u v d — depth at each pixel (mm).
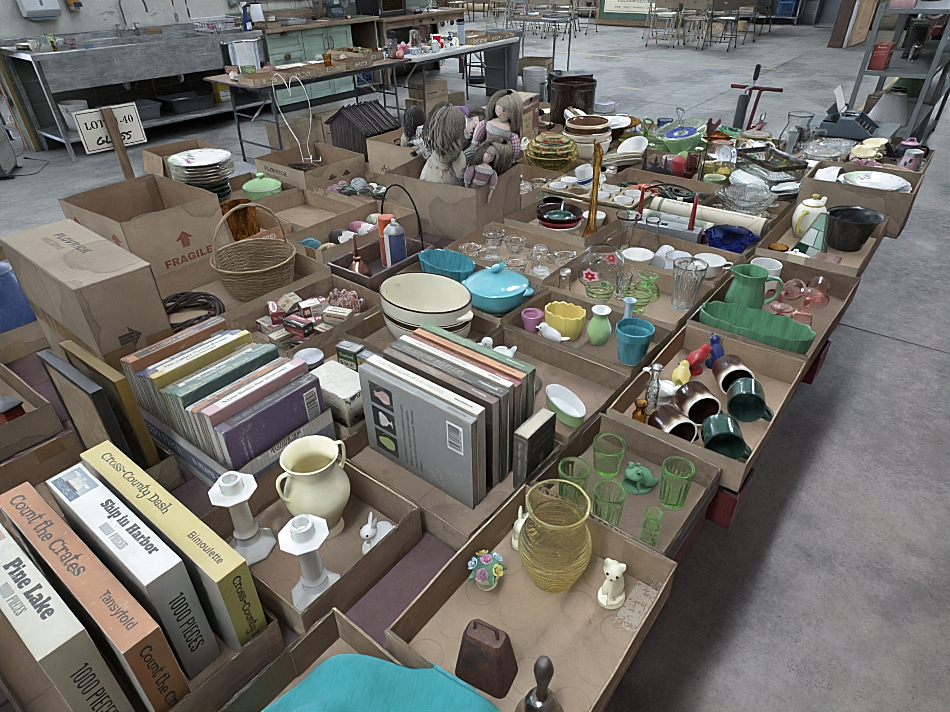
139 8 6440
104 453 1023
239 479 1014
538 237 2120
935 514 2170
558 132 3367
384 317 1612
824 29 12670
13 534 1149
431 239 2265
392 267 1907
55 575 851
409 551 1100
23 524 902
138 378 1246
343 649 947
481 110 2278
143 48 5984
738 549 2052
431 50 6557
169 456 1215
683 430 1317
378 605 1012
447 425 1099
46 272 1268
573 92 3299
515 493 1100
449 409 1086
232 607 851
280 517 1166
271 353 1265
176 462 1222
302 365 1219
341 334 1649
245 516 1052
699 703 1647
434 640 956
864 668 1724
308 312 1710
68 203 1880
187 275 1915
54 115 5638
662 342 1554
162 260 1857
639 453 1283
